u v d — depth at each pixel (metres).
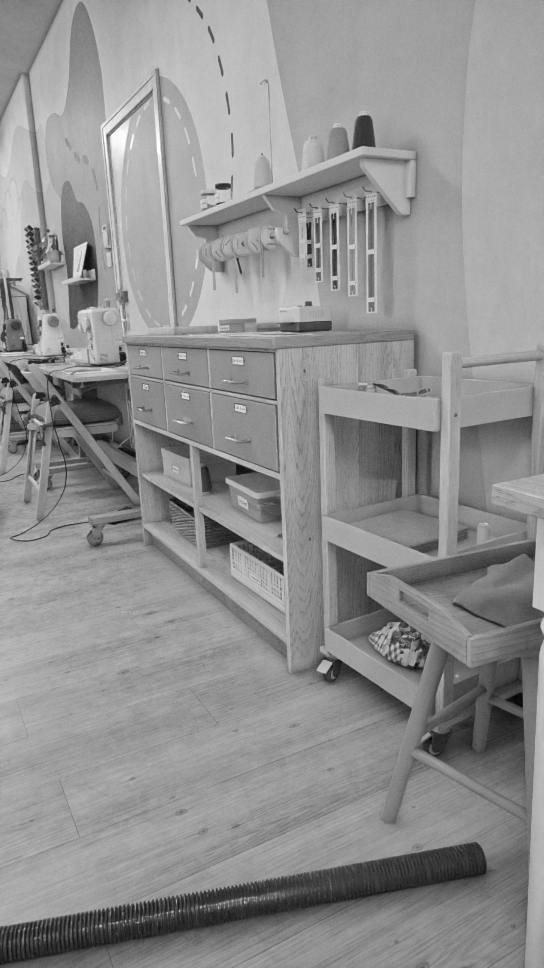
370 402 1.422
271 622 1.892
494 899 1.091
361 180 1.879
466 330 1.637
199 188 2.886
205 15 2.598
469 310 1.618
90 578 2.547
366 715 1.605
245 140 2.466
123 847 1.232
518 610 1.072
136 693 1.743
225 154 2.624
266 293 2.499
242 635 2.037
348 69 1.884
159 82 3.096
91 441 3.363
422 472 1.862
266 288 2.493
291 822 1.276
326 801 1.327
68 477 4.263
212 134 2.698
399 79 1.711
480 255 1.562
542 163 1.380
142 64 3.253
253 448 1.796
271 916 1.077
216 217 2.522
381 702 1.656
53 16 4.512
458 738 1.504
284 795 1.348
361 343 1.708
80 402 3.505
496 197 1.497
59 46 4.538
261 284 2.523
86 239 4.669
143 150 3.429
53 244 5.310
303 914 1.078
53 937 1.010
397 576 1.208
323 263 2.138
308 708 1.644
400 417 1.348
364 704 1.650
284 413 1.638
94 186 4.298
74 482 4.120
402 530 1.591
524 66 1.384
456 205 1.605
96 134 4.092
